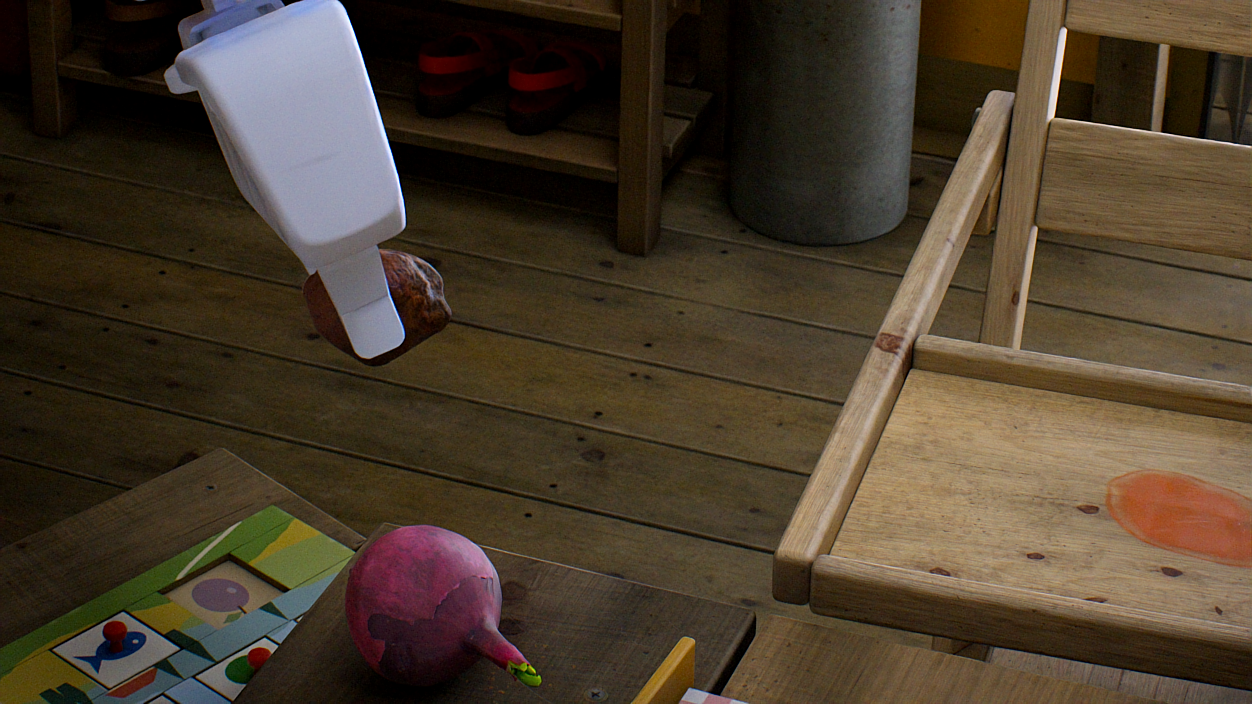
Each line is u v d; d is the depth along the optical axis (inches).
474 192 135.73
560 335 124.31
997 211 75.02
